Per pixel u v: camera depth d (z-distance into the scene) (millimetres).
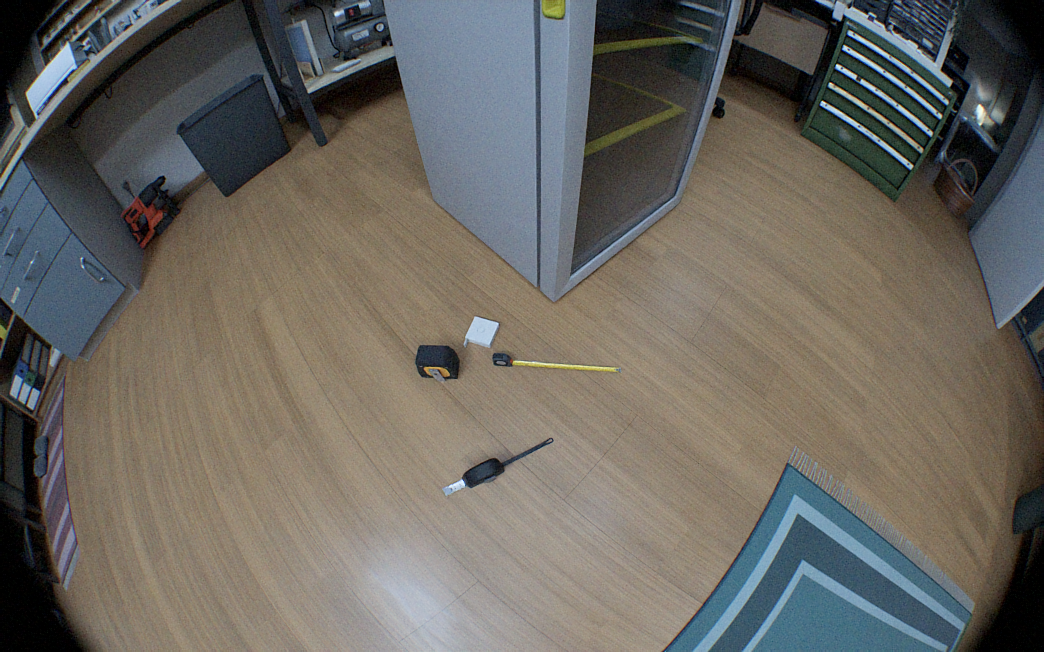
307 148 1131
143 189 858
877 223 851
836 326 621
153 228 891
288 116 1279
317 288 717
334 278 731
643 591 383
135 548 289
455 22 340
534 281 670
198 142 759
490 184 561
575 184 439
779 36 1004
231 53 863
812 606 297
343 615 349
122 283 654
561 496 480
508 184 517
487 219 660
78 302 469
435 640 341
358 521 449
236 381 582
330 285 720
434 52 419
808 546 371
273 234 840
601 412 554
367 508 463
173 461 456
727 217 819
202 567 335
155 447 464
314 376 595
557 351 620
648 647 324
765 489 452
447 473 502
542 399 570
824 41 842
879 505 375
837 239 787
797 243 770
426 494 482
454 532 448
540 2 243
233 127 852
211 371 593
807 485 437
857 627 225
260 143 994
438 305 681
